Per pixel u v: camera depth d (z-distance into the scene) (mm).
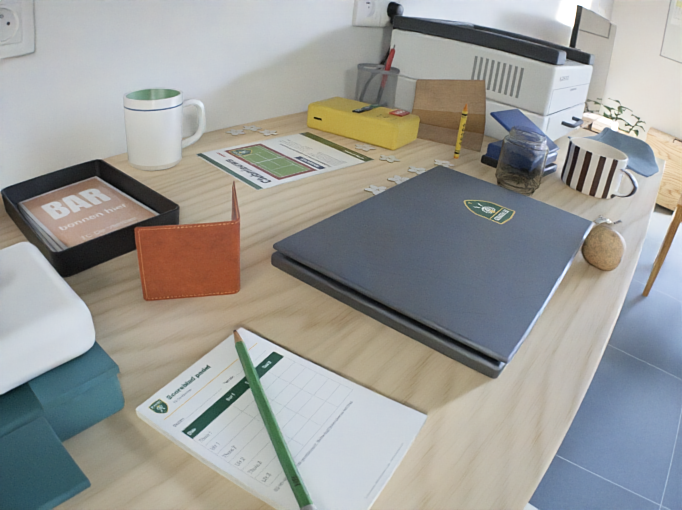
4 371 210
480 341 339
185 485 240
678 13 2639
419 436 292
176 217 463
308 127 838
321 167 671
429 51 938
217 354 327
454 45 900
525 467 272
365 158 722
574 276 486
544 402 324
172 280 376
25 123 521
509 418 309
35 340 223
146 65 633
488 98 900
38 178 496
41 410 224
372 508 242
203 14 668
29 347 221
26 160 542
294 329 372
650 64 2938
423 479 262
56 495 181
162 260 365
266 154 694
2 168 516
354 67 1003
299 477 242
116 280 397
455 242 466
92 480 228
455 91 928
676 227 1701
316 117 813
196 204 538
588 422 1241
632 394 1344
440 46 919
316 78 926
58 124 561
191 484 241
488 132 923
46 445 205
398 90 1016
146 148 588
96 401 252
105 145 634
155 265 365
